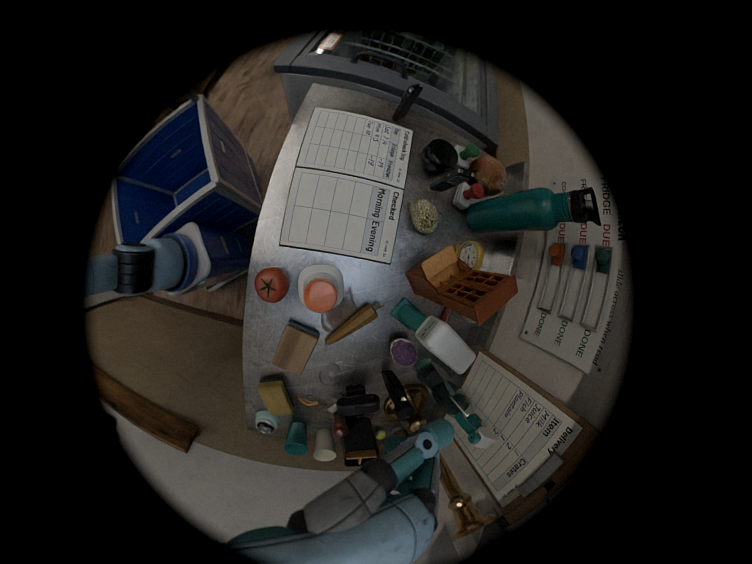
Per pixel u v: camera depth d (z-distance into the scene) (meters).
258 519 0.212
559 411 0.156
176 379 0.489
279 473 0.357
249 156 0.808
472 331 0.422
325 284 0.179
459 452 0.351
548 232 0.243
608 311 0.123
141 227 0.452
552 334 0.223
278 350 0.338
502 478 0.191
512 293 0.199
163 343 0.618
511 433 0.223
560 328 0.209
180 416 0.369
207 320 1.001
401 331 0.401
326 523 0.053
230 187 0.467
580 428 0.110
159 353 0.549
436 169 0.293
